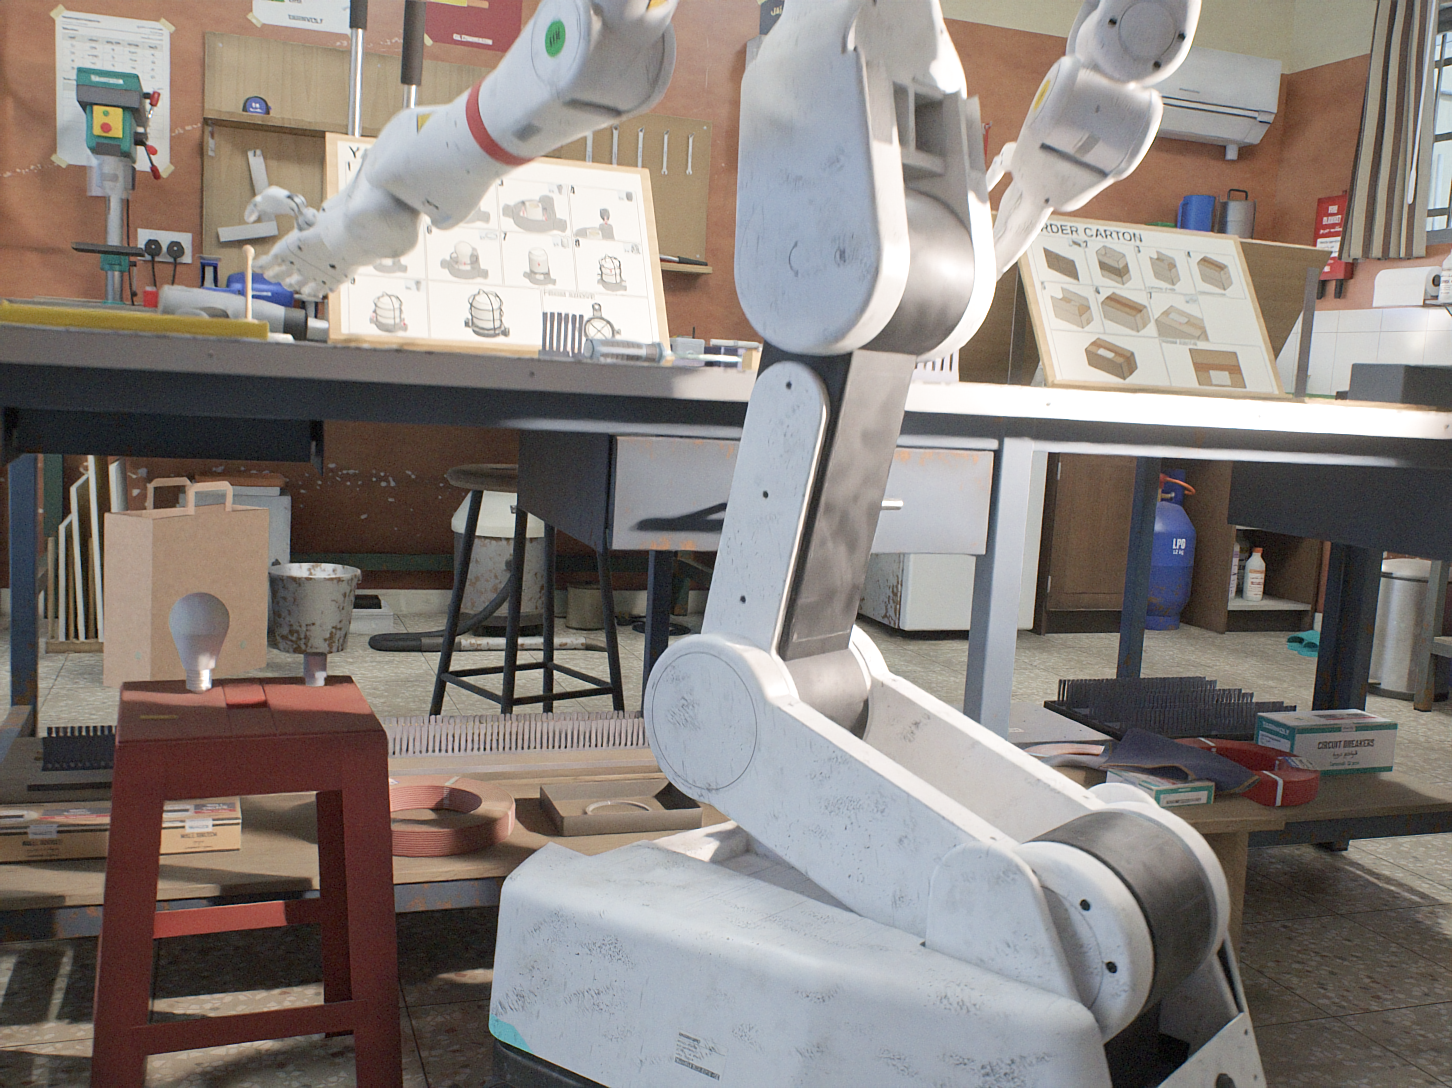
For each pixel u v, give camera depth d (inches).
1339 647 100.79
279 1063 61.89
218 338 46.28
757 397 48.24
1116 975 39.27
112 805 49.28
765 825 47.34
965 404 56.22
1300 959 80.52
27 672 92.99
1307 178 203.19
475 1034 65.64
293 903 62.59
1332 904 89.88
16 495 91.31
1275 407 61.54
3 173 151.80
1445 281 175.47
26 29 150.69
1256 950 81.48
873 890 44.56
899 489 57.93
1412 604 155.14
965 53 188.90
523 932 45.46
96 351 45.08
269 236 160.83
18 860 63.44
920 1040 39.11
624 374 51.20
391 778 75.17
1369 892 92.57
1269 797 84.49
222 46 156.43
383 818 53.11
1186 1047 48.42
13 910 59.92
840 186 43.91
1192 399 59.97
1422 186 179.57
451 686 135.93
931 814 43.02
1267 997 75.03
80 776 75.54
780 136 45.34
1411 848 102.60
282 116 159.55
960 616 175.68
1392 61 181.07
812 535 47.75
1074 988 39.35
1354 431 63.24
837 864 45.44
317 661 58.69
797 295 45.25
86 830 64.17
